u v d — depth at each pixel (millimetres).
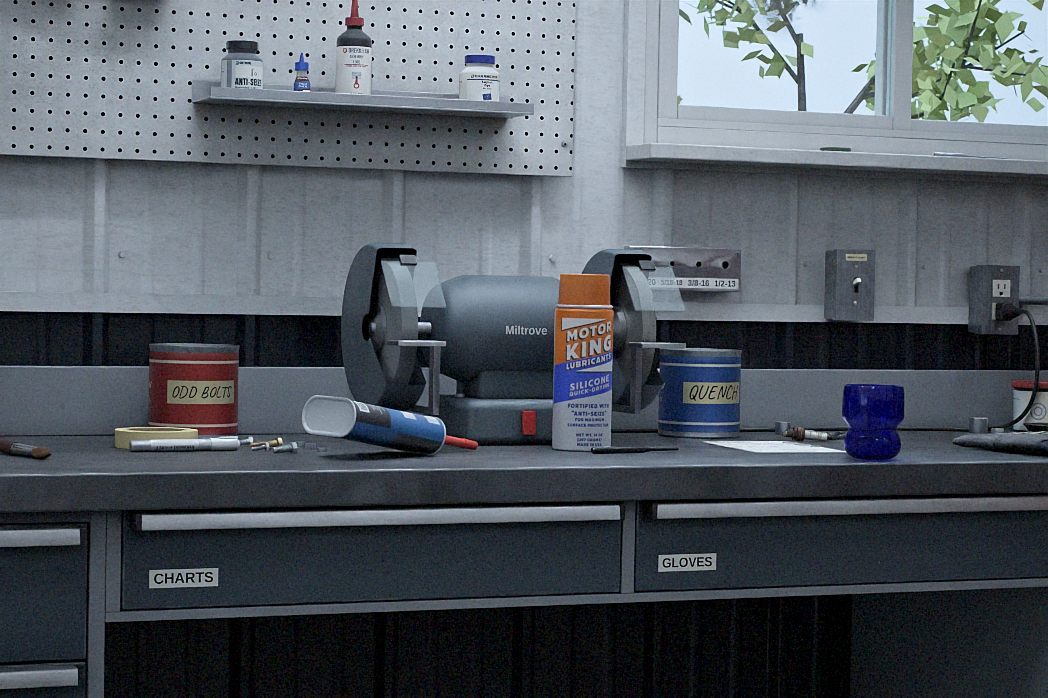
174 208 3460
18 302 3356
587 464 3031
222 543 2852
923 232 3957
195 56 3424
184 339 3472
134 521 2785
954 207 3979
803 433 3568
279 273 3525
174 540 2829
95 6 3365
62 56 3349
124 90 3386
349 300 3422
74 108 3359
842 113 3909
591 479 3000
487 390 3372
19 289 3376
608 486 3010
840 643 3923
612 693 3761
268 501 2836
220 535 2850
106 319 3420
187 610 2838
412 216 3604
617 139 3730
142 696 3464
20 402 3344
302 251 3536
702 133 3803
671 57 3782
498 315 3348
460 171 3590
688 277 3744
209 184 3479
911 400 3914
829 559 3180
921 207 3954
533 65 3630
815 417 3845
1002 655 3476
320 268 3550
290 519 2855
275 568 2879
